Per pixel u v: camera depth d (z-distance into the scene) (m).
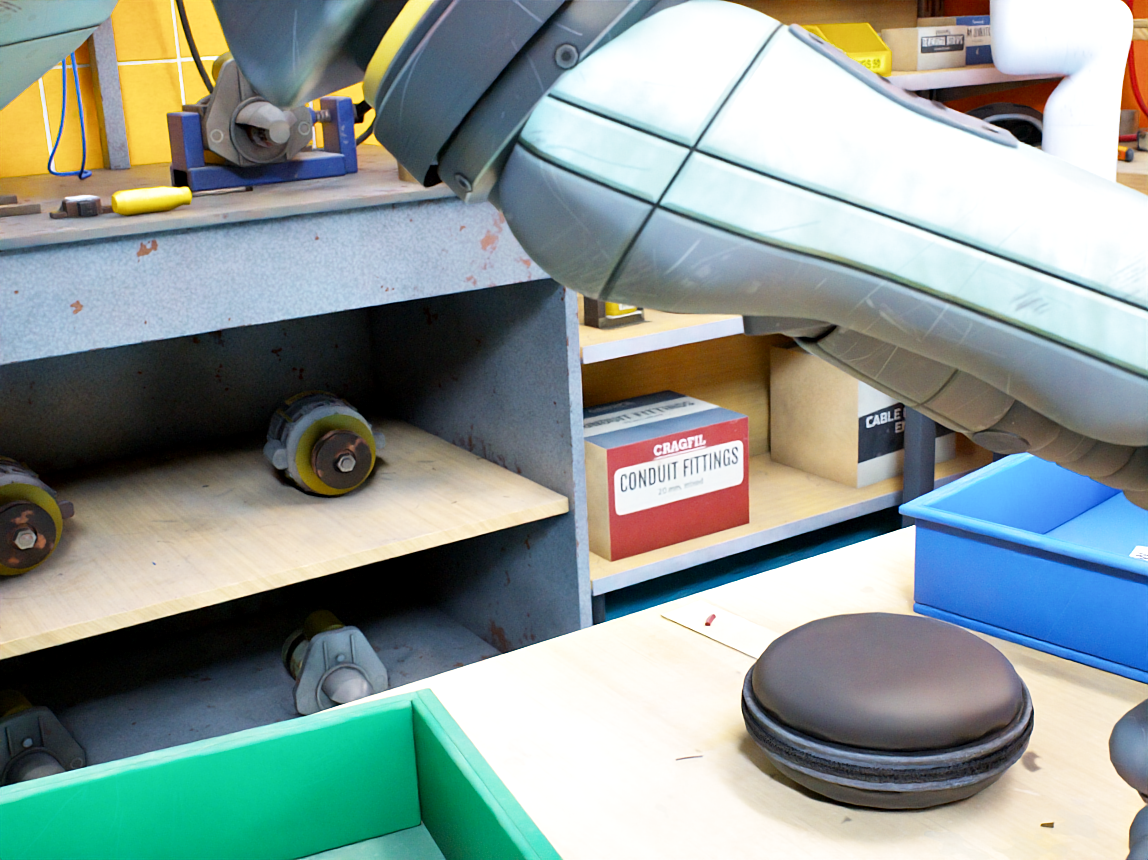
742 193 0.200
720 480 2.468
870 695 0.369
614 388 2.703
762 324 0.226
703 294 0.209
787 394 2.790
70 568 1.742
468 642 2.216
